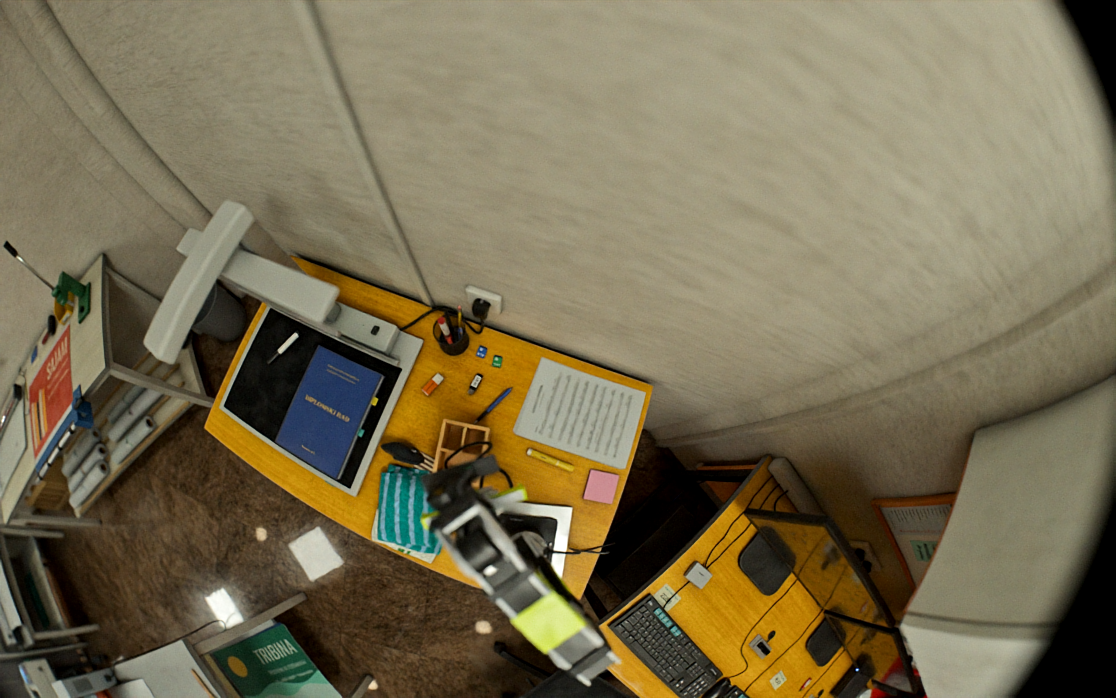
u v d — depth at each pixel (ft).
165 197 3.170
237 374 3.060
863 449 1.686
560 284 2.212
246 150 2.005
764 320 1.661
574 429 2.947
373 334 3.066
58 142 1.829
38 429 2.203
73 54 1.059
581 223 1.621
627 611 2.295
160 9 0.874
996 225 0.429
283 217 2.882
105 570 3.566
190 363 4.902
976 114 0.292
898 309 1.055
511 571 1.312
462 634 4.046
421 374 3.149
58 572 2.989
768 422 2.571
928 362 1.047
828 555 1.479
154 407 4.505
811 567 1.725
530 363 3.179
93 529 3.924
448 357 3.206
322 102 1.408
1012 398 0.506
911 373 1.176
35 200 1.891
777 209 1.056
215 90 1.464
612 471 2.810
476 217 1.892
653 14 0.690
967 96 0.286
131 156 2.341
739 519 2.564
